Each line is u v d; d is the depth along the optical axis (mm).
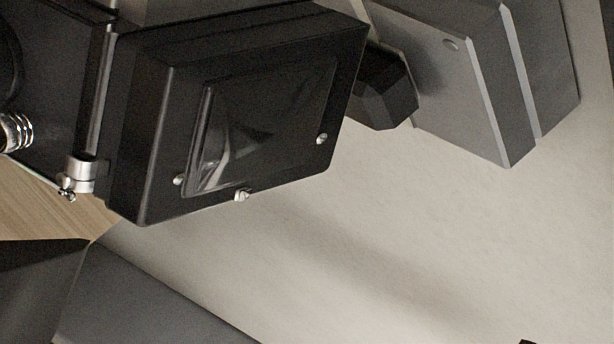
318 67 400
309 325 1407
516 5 500
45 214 587
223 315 1709
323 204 984
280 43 387
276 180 422
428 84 547
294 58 393
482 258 858
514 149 564
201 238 1375
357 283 1122
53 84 392
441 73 530
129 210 389
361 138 810
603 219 682
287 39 390
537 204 721
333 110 422
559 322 870
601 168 632
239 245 1287
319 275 1184
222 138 388
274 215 1103
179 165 385
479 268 880
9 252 179
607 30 497
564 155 646
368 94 532
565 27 540
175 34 378
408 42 525
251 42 384
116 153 384
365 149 822
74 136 393
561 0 524
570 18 532
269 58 385
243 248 1288
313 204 1001
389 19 518
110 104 381
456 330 1050
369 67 535
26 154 411
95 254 753
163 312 720
